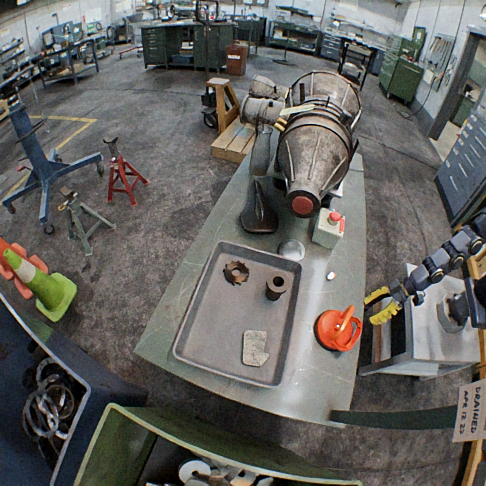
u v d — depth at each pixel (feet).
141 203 4.942
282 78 11.778
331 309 2.021
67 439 0.866
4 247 2.667
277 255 2.156
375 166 6.737
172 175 5.589
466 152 4.809
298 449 2.364
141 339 1.721
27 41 12.027
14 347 1.759
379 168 6.699
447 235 5.151
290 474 0.947
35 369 2.094
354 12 15.102
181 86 9.862
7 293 3.155
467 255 1.123
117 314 3.396
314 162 1.903
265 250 2.378
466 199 4.680
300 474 1.034
